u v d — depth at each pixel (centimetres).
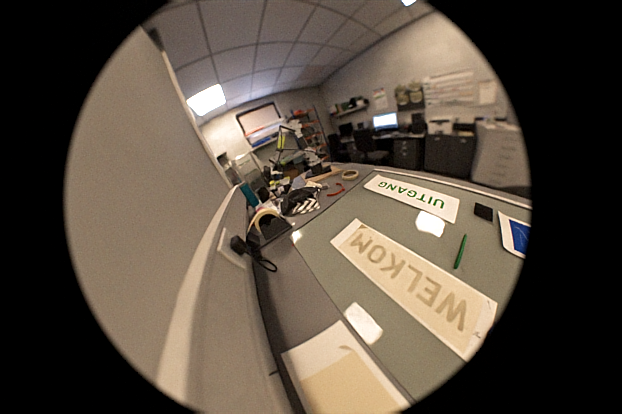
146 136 11.6
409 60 63.1
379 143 227.7
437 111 80.9
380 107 168.4
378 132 166.0
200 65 54.8
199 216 24.1
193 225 20.1
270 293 24.6
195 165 33.8
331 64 148.6
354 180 54.5
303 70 154.4
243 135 228.1
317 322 15.4
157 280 6.5
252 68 103.9
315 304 18.9
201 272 10.7
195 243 17.8
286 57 104.2
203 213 26.6
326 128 316.0
